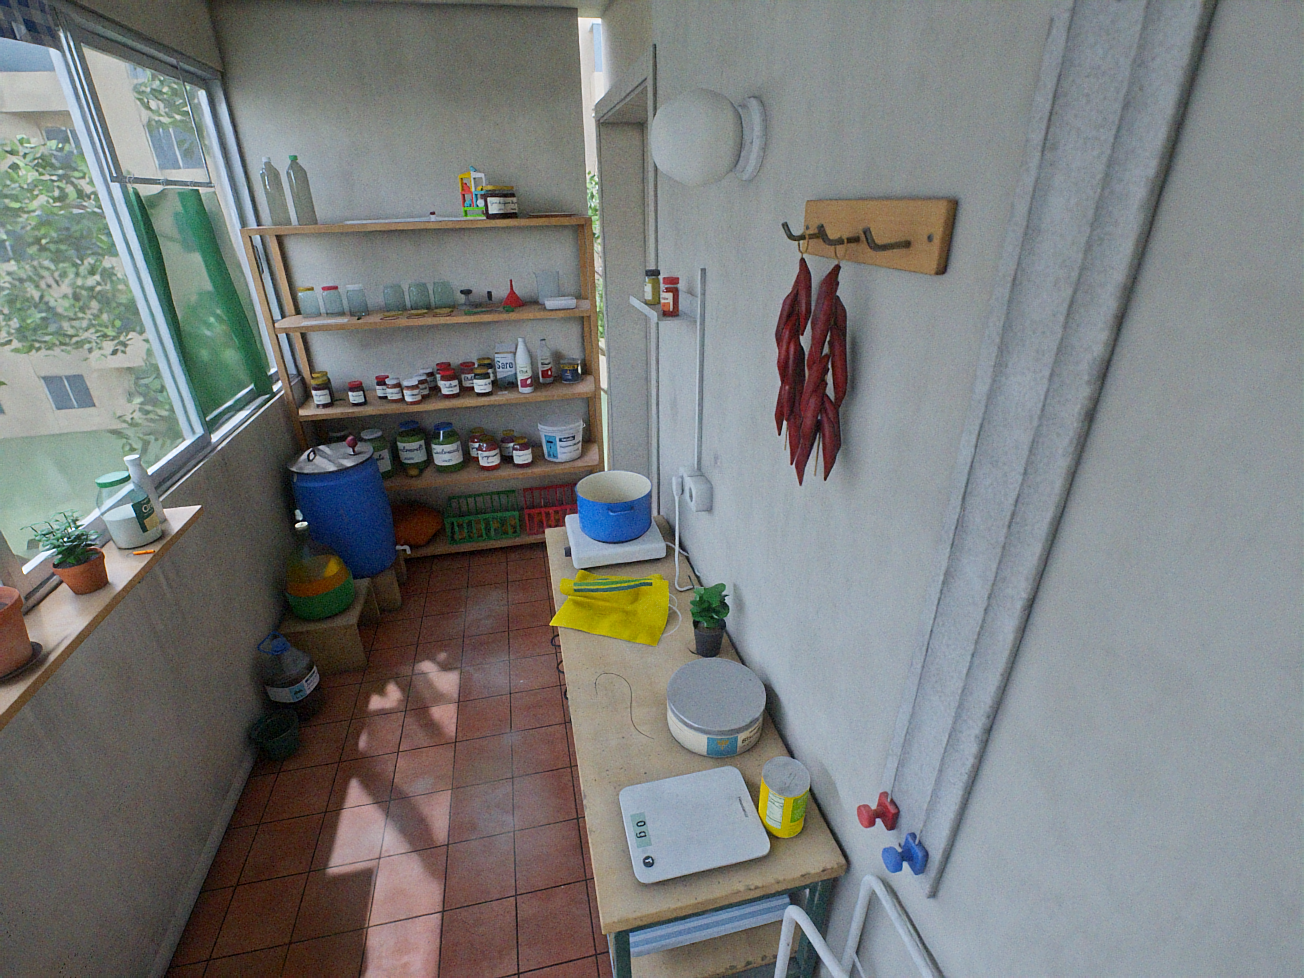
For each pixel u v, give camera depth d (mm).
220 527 2050
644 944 1041
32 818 1172
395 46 2532
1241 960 385
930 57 578
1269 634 354
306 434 2972
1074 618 491
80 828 1290
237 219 2610
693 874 917
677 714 1115
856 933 892
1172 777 422
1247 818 375
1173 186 379
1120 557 446
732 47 1039
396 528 3126
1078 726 498
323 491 2527
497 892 1683
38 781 1198
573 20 2629
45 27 909
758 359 1085
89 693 1369
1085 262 434
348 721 2258
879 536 764
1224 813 389
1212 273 364
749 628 1294
